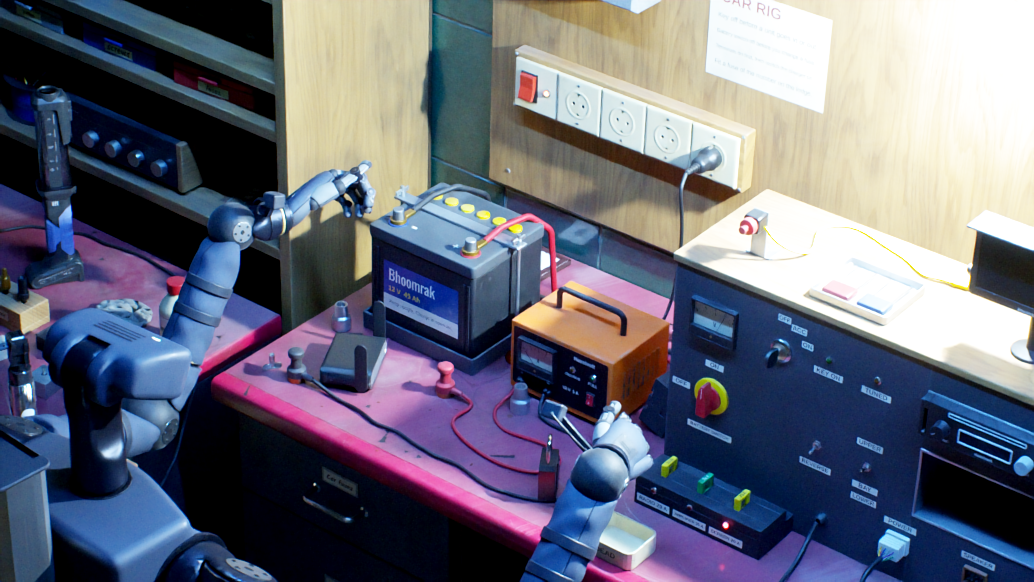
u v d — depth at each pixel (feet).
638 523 10.899
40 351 12.382
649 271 12.780
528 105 12.581
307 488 11.992
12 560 9.437
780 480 10.973
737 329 10.756
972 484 10.769
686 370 11.056
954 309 10.469
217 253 11.513
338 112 12.592
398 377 12.016
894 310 10.354
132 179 13.307
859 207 11.661
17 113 13.863
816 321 10.457
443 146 13.357
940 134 11.197
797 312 10.503
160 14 12.860
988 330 10.332
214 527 12.944
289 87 12.184
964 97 11.032
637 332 11.702
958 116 11.095
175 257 15.197
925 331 10.304
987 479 10.807
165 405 11.486
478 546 11.655
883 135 11.399
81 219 15.002
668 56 12.013
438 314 12.057
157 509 9.829
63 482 9.961
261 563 12.495
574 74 12.325
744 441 11.013
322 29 12.243
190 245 15.052
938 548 10.555
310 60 12.249
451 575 11.609
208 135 13.143
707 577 10.738
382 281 12.219
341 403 11.798
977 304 10.512
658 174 12.372
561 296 11.828
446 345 12.117
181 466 12.521
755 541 10.816
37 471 9.355
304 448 11.875
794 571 10.801
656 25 11.979
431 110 13.300
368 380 11.822
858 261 10.721
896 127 11.334
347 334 12.108
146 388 9.604
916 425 10.349
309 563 12.237
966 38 10.897
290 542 12.264
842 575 10.791
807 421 10.725
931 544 10.571
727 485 11.065
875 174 11.521
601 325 11.744
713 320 10.824
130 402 11.459
